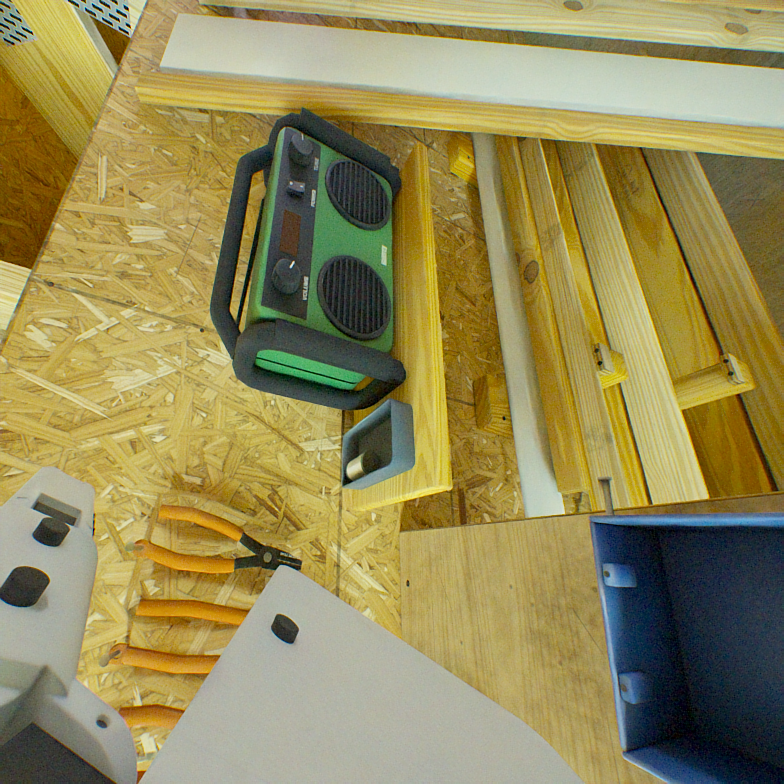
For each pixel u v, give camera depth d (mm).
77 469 347
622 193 823
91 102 763
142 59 535
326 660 51
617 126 519
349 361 341
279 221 359
